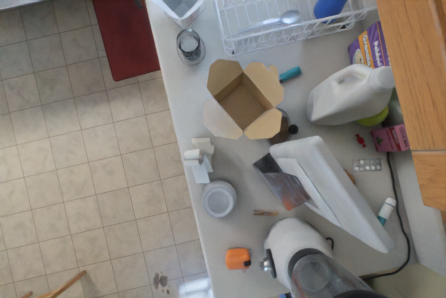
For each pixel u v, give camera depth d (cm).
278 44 66.9
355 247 69.1
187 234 160.3
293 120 69.3
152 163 160.6
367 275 107.5
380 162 69.1
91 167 160.6
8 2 138.4
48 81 160.9
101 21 160.7
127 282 160.2
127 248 160.3
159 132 160.7
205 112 61.1
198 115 69.3
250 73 62.4
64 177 160.6
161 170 160.6
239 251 65.6
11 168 160.6
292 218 66.9
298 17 66.4
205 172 66.1
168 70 69.4
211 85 61.4
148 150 160.7
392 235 69.1
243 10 69.4
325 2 61.4
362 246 69.1
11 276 160.2
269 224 69.1
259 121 62.9
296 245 54.7
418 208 63.9
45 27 161.1
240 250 66.2
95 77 160.9
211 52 69.4
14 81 160.9
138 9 160.8
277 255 56.8
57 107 160.8
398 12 20.9
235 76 63.0
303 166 37.8
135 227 160.4
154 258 160.3
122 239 160.3
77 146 160.7
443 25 17.8
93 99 160.8
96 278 160.2
